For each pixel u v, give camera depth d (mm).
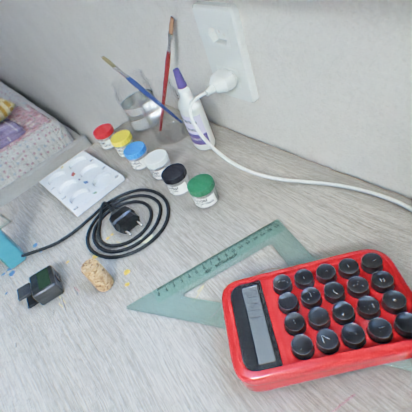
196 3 508
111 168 656
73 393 410
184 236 511
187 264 477
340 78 418
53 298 505
